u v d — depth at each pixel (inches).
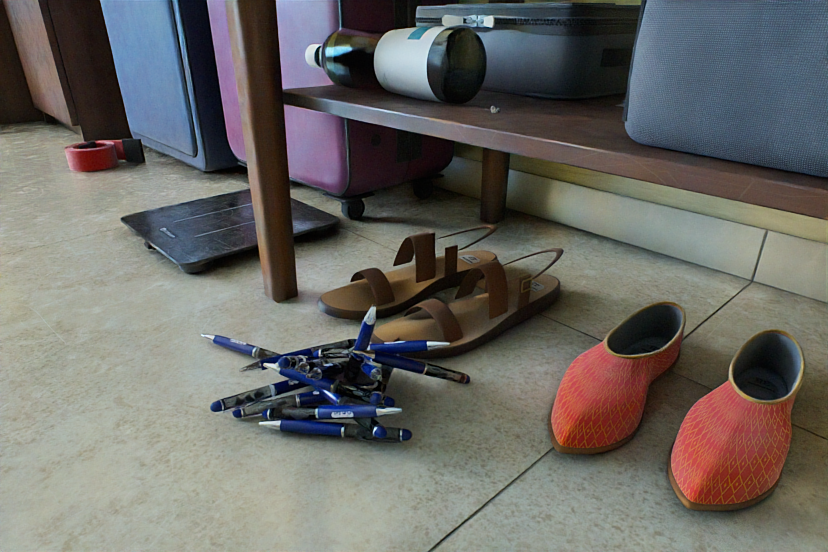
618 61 22.50
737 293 29.48
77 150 50.72
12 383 22.21
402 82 21.98
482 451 18.80
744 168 12.80
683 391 21.79
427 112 19.90
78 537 15.71
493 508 16.64
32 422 20.11
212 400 21.26
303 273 31.59
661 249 34.01
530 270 31.98
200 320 26.76
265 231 26.82
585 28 21.25
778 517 16.36
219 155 48.36
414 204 42.93
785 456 17.12
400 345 20.87
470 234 37.15
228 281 30.64
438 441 19.24
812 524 16.13
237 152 45.36
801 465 18.24
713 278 31.05
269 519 16.27
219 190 46.25
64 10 56.77
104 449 18.87
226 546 15.45
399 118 20.03
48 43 57.18
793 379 21.01
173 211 38.36
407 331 23.95
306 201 43.59
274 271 27.58
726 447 16.73
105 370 23.03
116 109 62.94
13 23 66.64
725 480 16.12
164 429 19.78
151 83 50.37
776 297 28.98
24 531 15.89
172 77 46.36
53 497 17.00
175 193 45.47
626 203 34.79
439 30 20.65
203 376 22.65
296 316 27.13
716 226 31.20
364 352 19.46
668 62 13.31
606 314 27.34
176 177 49.87
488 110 20.32
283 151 25.61
